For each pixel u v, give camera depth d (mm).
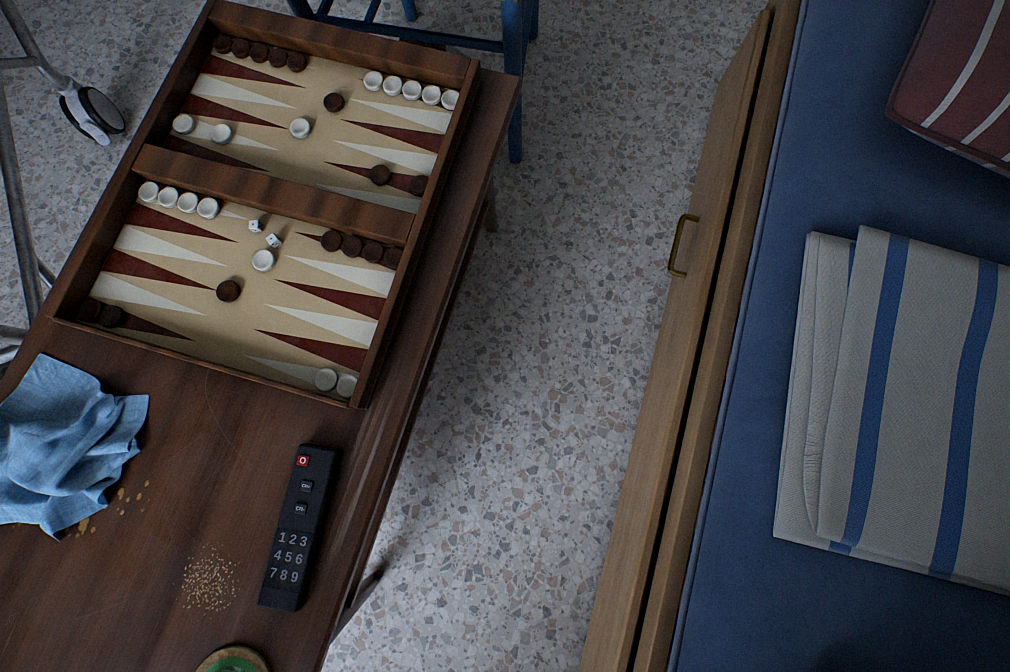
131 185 576
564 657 845
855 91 626
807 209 594
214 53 636
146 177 584
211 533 507
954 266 539
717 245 758
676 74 1116
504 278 1008
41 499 507
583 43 1139
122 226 579
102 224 554
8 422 530
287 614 488
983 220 583
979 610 487
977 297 530
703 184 914
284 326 549
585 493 908
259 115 614
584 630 855
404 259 537
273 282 562
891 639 480
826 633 480
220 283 555
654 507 670
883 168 605
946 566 483
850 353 518
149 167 569
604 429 934
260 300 557
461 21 1158
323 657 485
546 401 948
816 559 495
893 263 542
